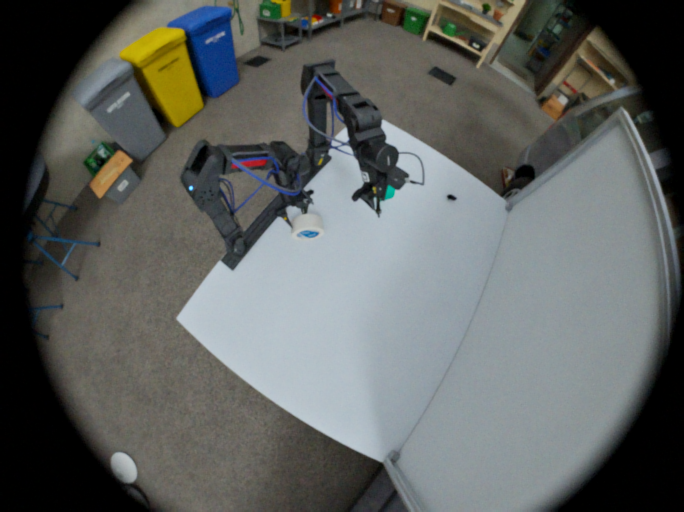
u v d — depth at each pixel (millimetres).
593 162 523
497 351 576
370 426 657
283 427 1182
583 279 409
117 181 1332
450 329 803
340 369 713
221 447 1065
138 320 1236
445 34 2855
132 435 942
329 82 480
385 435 650
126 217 1455
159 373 1152
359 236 877
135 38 1108
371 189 578
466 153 2135
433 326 799
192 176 411
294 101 2069
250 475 1026
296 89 2142
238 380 1241
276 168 580
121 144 1317
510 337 561
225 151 420
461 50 3200
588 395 249
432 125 2202
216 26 1345
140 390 1079
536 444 278
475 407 503
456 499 320
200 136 1800
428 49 2951
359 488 1084
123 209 1471
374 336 763
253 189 1683
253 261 792
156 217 1498
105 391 1000
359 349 743
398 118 2160
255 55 2342
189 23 1144
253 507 934
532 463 254
